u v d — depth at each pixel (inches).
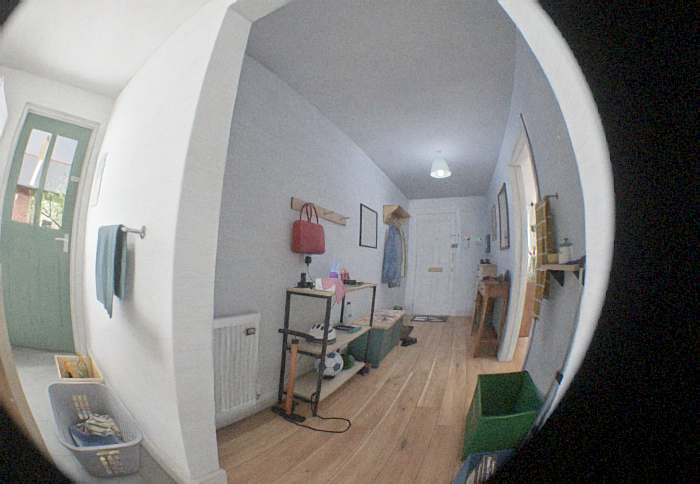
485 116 64.00
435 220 177.32
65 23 31.24
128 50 50.24
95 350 51.30
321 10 41.06
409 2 32.81
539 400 16.15
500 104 54.18
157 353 26.36
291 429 45.81
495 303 96.58
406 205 186.61
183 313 26.07
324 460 32.86
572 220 21.63
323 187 82.83
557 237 28.90
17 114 42.32
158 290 27.16
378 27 42.99
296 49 55.22
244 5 31.73
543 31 6.12
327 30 47.20
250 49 55.88
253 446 37.89
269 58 59.43
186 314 26.35
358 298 103.53
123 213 38.97
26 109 46.00
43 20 25.77
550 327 25.26
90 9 30.83
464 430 30.43
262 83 62.10
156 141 34.27
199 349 27.04
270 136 63.75
